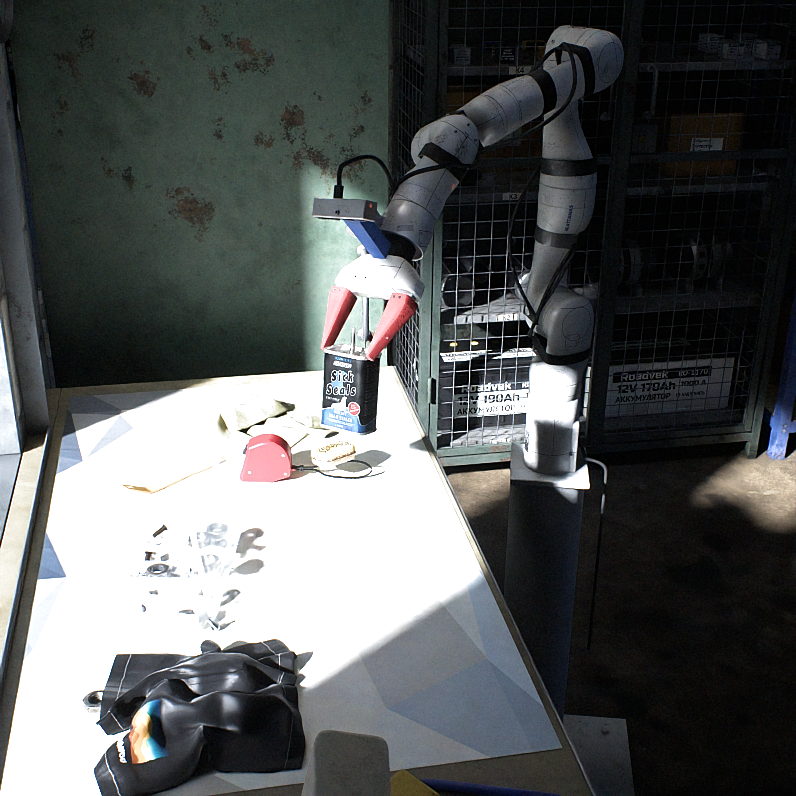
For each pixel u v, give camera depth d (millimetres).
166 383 1876
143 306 1991
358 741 638
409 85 3249
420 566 1389
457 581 1360
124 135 1862
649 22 3494
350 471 1607
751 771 2403
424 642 1252
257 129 1884
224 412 1704
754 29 3579
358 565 1390
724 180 3334
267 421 1723
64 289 1961
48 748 1095
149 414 1767
